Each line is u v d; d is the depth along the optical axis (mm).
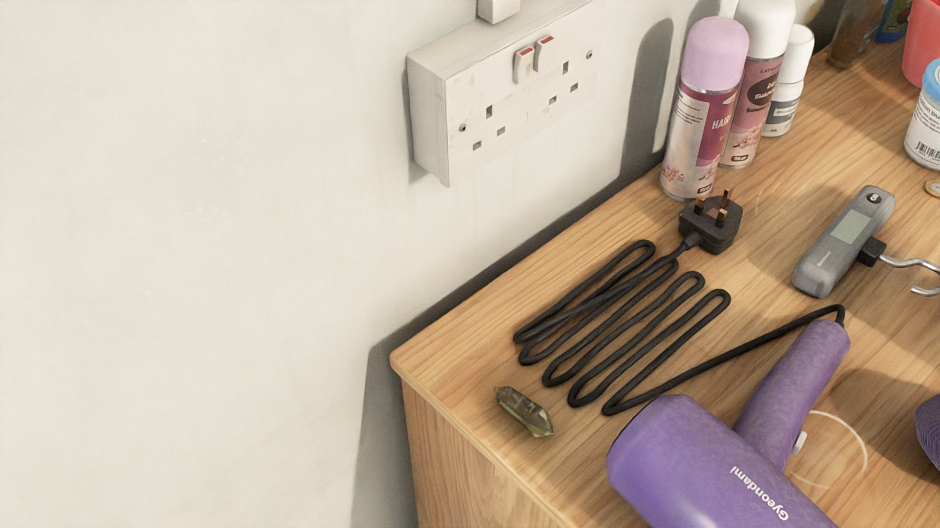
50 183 421
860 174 810
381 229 622
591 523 576
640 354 664
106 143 430
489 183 686
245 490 684
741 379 654
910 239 752
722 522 501
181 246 500
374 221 611
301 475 730
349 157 557
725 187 800
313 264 591
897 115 870
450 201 662
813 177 808
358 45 510
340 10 487
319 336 640
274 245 554
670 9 732
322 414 701
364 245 618
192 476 626
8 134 393
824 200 787
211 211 502
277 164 517
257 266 553
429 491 812
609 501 587
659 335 676
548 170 737
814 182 803
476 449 665
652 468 524
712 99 705
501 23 565
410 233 649
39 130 402
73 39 390
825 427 624
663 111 825
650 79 774
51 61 388
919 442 591
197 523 663
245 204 517
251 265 549
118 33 403
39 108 396
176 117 450
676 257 725
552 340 681
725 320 693
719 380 653
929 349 671
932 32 847
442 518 824
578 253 745
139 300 501
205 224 504
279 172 522
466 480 718
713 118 719
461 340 682
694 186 774
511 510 675
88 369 502
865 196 746
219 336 565
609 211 780
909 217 770
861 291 712
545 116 619
